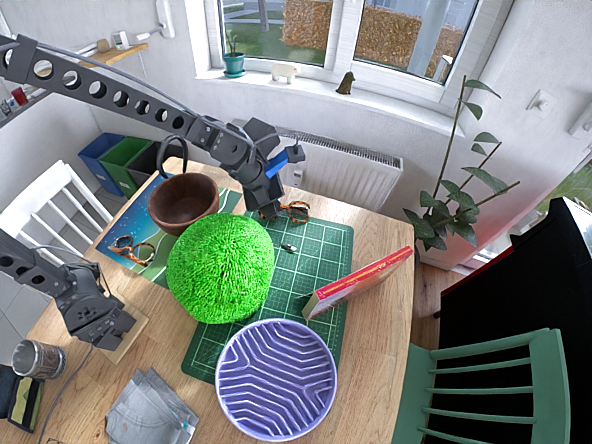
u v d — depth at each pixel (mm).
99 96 205
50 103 1121
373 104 769
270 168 459
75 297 276
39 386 330
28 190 517
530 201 697
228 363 386
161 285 498
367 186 948
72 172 635
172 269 351
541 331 292
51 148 1243
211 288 317
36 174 1194
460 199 578
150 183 701
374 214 616
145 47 882
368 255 539
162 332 435
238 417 335
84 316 300
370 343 416
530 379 371
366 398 353
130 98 210
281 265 525
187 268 332
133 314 446
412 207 1057
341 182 988
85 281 312
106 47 853
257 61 933
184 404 350
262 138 376
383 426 318
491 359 553
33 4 787
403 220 1148
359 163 873
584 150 457
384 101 795
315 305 362
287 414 335
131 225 601
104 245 561
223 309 331
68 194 650
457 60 591
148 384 364
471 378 603
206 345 420
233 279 320
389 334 423
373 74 774
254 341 408
